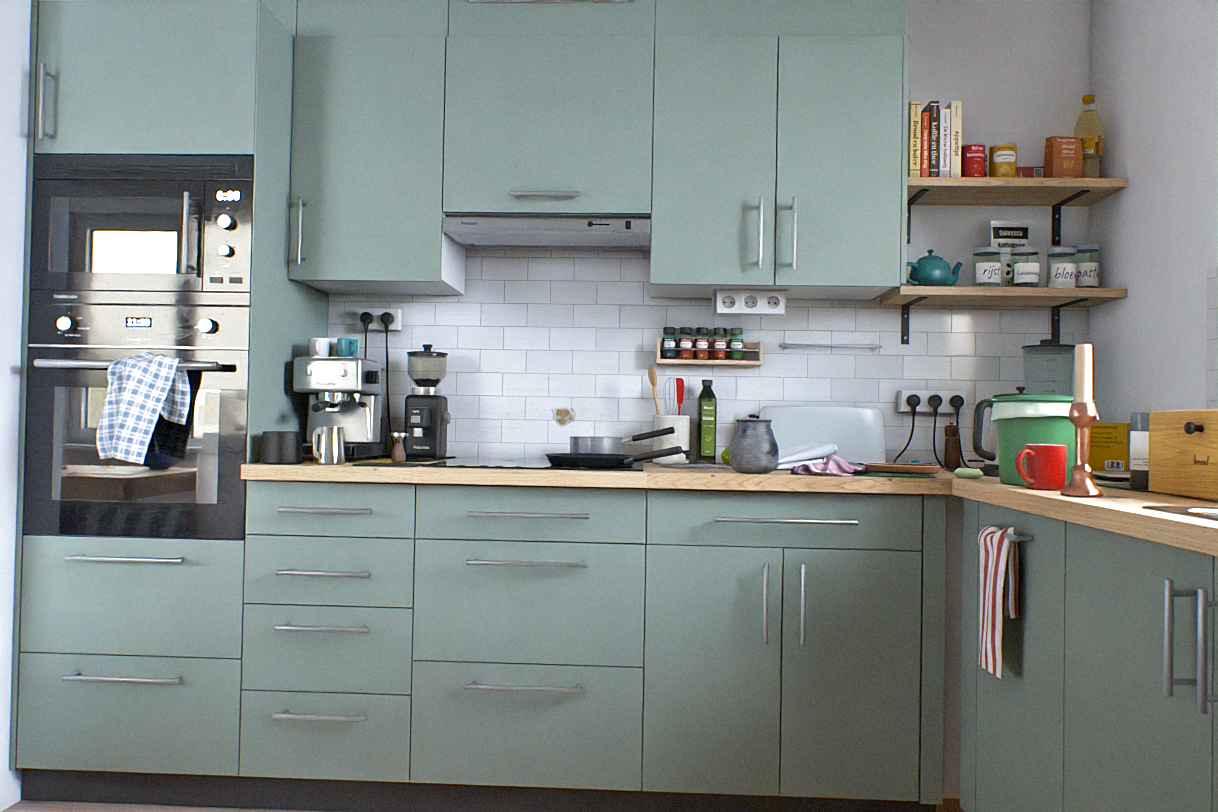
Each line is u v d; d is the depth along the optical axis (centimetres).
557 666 232.0
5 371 234.5
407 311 293.3
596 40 257.7
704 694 230.2
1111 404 268.9
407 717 233.5
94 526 238.2
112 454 227.5
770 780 229.0
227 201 238.2
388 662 234.0
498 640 232.8
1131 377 258.1
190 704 236.2
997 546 190.7
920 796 227.3
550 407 290.6
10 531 237.4
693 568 230.9
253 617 235.8
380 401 275.2
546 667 232.1
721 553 230.6
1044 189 265.6
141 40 240.0
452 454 291.8
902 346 285.9
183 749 236.0
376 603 234.4
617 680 231.2
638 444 289.1
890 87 253.6
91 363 232.8
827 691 228.8
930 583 228.1
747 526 230.4
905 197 252.9
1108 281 271.9
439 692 233.3
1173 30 240.2
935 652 227.7
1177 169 237.3
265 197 244.6
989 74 287.1
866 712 228.2
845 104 254.1
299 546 235.6
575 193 252.7
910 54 288.3
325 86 261.0
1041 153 285.9
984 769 210.4
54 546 238.6
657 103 256.6
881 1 257.2
